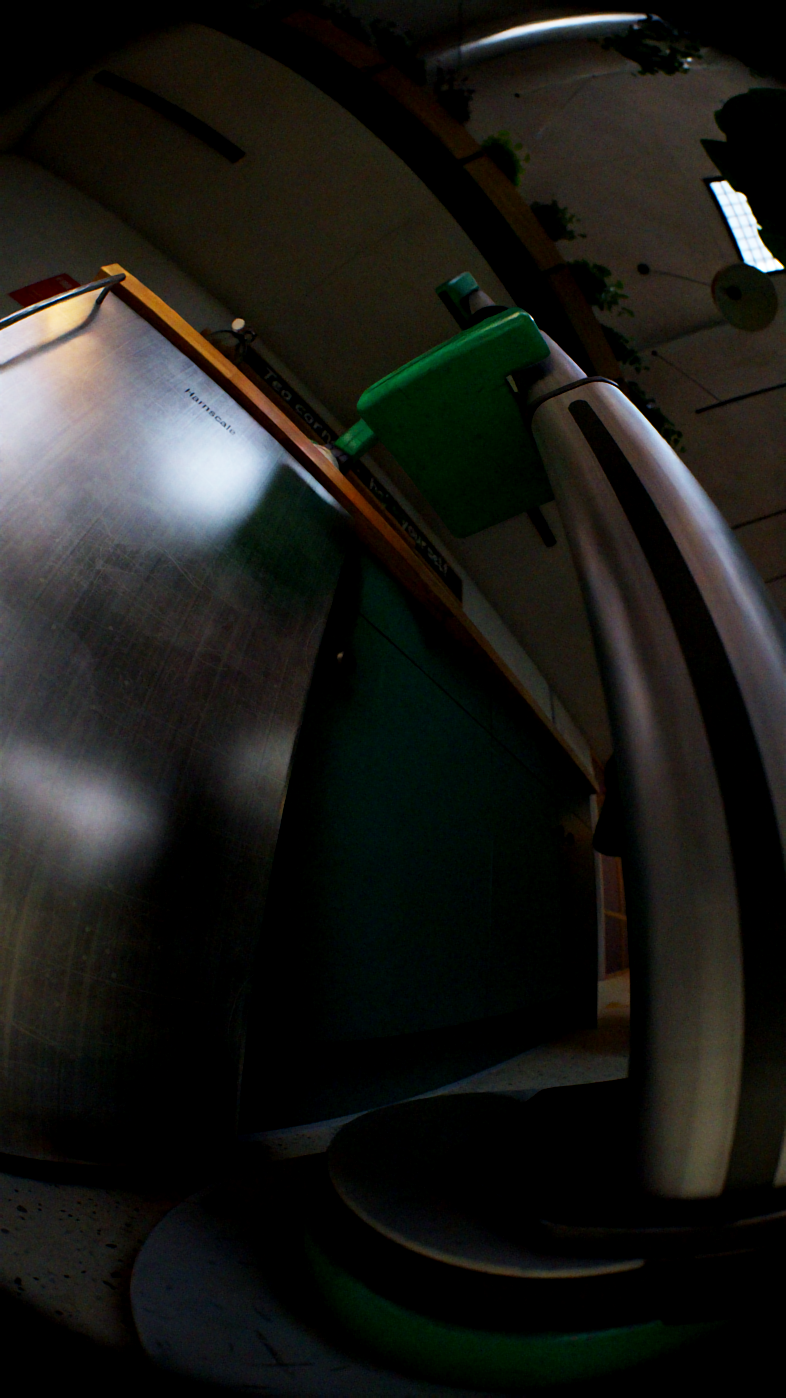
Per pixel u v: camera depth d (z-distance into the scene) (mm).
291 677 449
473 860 734
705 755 152
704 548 195
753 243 1987
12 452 225
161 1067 212
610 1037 935
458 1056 634
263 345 1549
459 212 1010
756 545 4991
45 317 234
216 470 423
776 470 3932
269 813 379
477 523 667
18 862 193
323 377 1721
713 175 1230
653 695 180
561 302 1604
